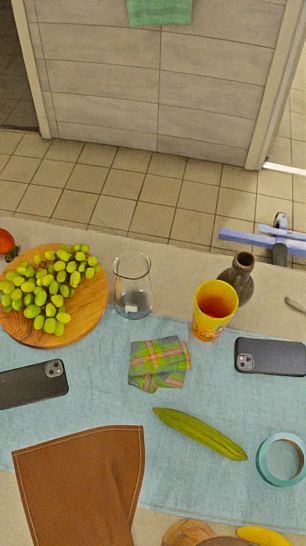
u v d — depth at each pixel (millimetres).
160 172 2143
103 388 744
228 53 1619
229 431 705
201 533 514
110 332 804
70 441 690
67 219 1967
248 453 684
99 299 819
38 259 837
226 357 780
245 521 623
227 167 2176
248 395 741
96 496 642
